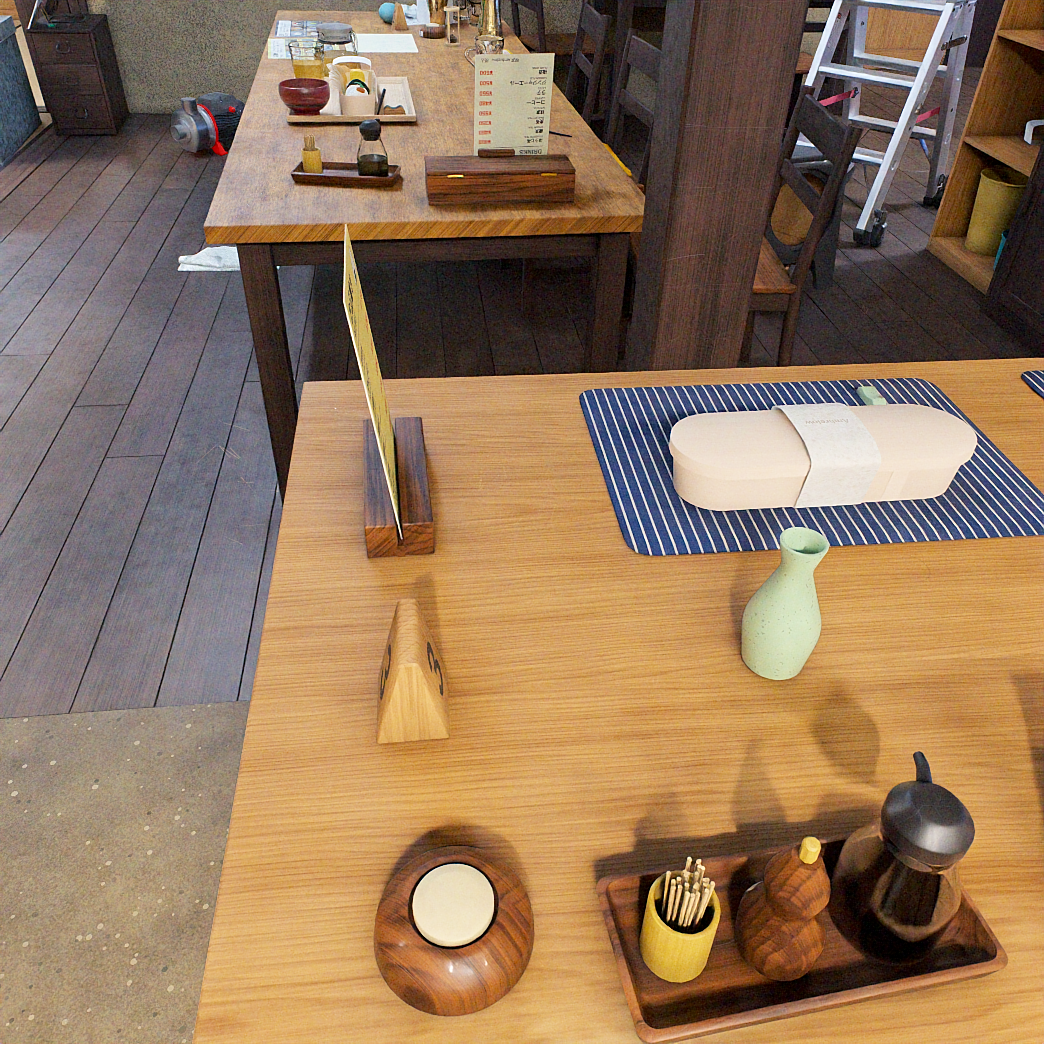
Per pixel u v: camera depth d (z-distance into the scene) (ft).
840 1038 1.459
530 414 2.991
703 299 3.808
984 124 10.006
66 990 3.749
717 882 1.637
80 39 12.888
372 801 1.783
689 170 3.467
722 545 2.451
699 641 2.165
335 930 1.575
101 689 5.032
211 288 9.393
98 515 6.285
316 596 2.253
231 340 8.464
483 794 1.803
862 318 9.262
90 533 6.125
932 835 1.373
